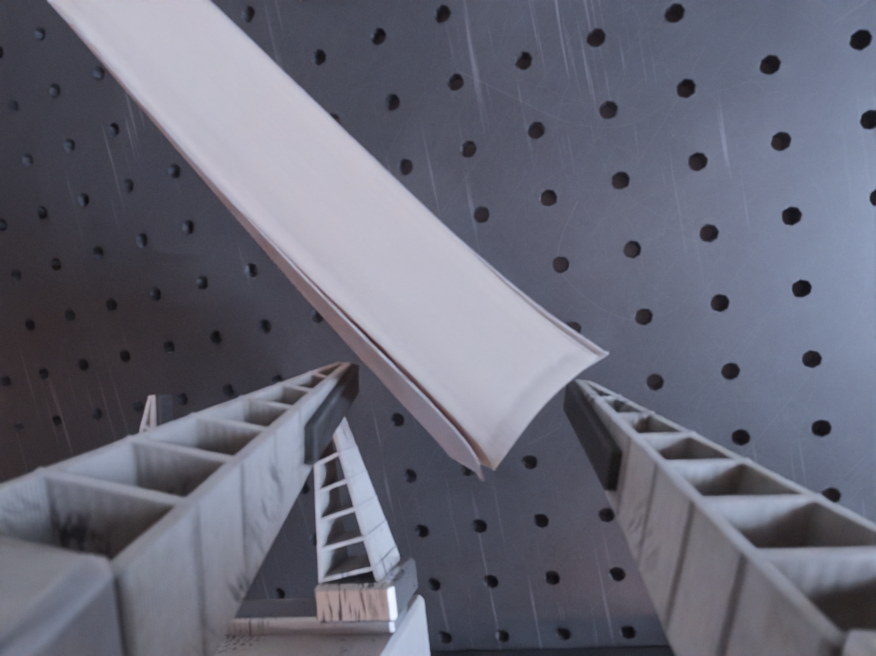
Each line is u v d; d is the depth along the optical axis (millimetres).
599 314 354
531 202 354
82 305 454
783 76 310
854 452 329
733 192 325
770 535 53
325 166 87
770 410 337
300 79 380
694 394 347
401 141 369
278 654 148
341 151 88
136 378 451
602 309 353
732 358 338
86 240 444
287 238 84
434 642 419
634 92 330
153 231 427
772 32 308
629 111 332
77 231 445
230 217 409
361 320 80
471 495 394
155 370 446
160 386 447
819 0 301
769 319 330
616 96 333
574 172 345
